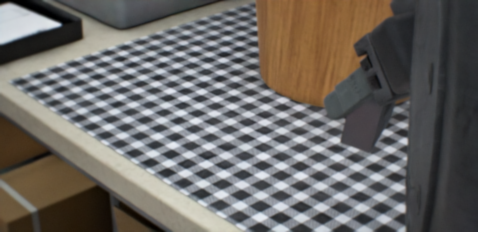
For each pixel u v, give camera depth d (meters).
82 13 1.312
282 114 1.008
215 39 1.211
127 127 0.979
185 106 1.026
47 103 1.033
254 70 1.118
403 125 0.983
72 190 1.851
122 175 0.892
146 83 1.083
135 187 0.878
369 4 0.954
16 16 1.261
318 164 0.906
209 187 0.866
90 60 1.148
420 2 0.155
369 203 0.838
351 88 0.635
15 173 1.912
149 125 0.983
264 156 0.921
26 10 1.283
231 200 0.844
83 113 1.010
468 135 0.105
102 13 1.260
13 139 1.886
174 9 1.294
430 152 0.123
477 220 0.106
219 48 1.182
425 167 0.127
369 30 0.970
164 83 1.083
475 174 0.104
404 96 0.596
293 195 0.852
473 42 0.104
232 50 1.176
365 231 0.796
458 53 0.108
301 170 0.895
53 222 1.822
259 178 0.881
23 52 1.155
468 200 0.106
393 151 0.929
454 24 0.112
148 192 0.863
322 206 0.834
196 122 0.990
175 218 0.839
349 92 0.639
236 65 1.132
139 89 1.068
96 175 0.934
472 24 0.105
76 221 1.865
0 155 1.875
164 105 1.028
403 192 0.855
